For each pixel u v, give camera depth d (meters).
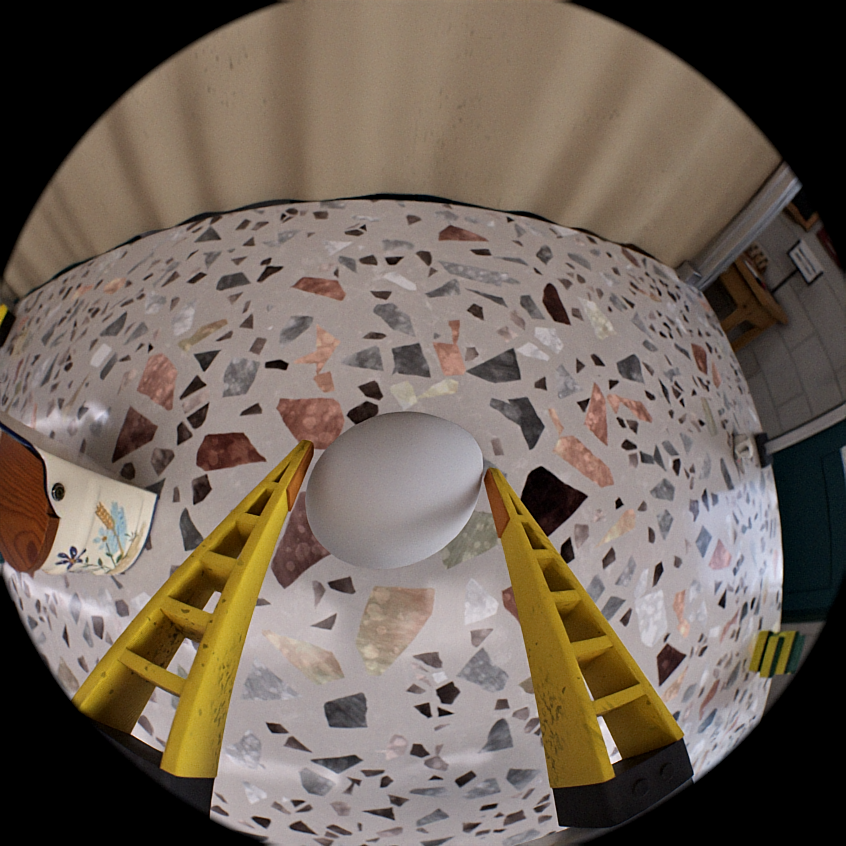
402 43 0.140
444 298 0.286
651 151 0.233
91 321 0.217
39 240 0.149
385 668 0.170
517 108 0.218
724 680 0.173
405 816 0.109
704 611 0.210
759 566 0.241
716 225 0.312
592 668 0.057
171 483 0.187
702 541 0.240
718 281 1.038
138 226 0.262
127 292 0.238
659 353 0.323
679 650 0.191
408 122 0.246
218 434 0.208
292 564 0.187
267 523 0.073
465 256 0.316
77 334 0.207
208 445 0.204
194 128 0.171
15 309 0.186
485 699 0.168
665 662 0.186
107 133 0.101
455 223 0.339
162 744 0.092
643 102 0.162
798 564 0.577
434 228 0.328
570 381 0.276
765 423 0.882
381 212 0.328
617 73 0.138
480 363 0.265
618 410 0.275
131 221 0.247
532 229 0.366
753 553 0.246
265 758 0.118
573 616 0.069
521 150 0.275
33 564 0.056
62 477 0.083
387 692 0.162
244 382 0.226
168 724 0.106
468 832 0.100
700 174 0.240
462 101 0.220
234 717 0.130
